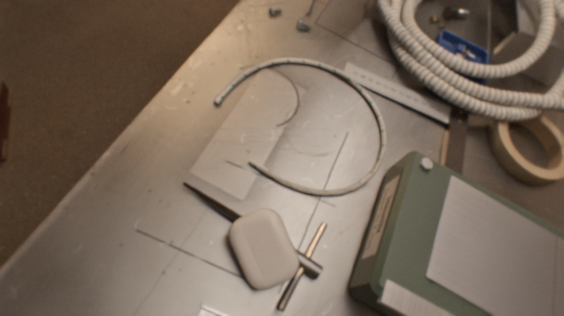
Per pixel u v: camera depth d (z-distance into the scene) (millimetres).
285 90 376
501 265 283
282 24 421
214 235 288
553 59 463
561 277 292
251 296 274
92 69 1293
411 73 416
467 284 268
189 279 269
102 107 1234
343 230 319
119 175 291
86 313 243
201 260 277
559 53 454
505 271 281
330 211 324
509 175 401
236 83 360
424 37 433
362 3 479
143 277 262
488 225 298
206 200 292
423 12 504
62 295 244
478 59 480
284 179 322
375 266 263
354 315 287
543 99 399
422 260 270
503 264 284
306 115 368
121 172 293
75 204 273
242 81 367
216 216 296
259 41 399
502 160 401
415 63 413
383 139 372
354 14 464
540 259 295
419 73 408
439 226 285
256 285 262
